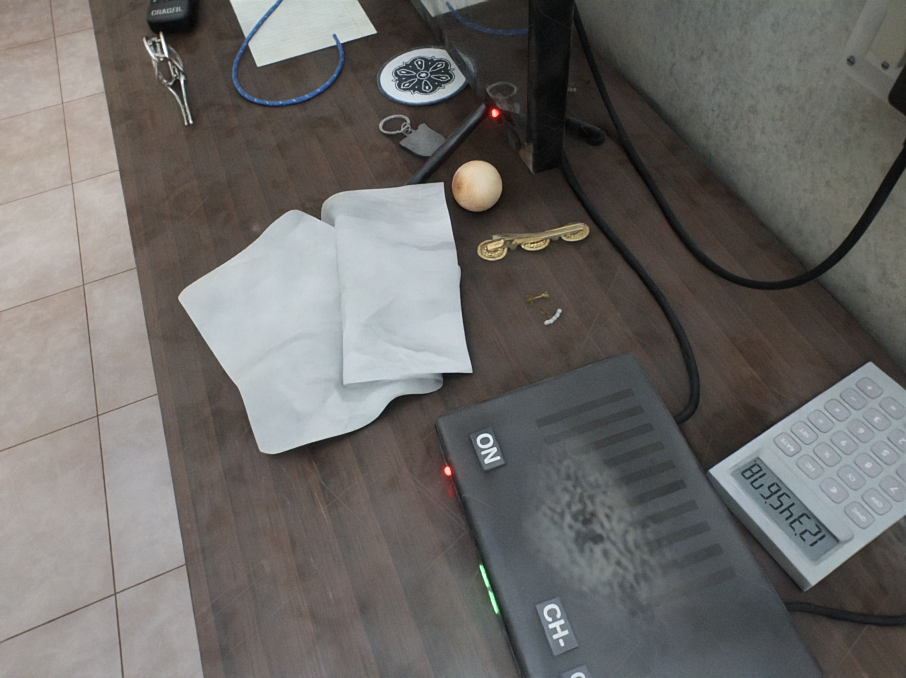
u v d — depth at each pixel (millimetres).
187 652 872
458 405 429
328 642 354
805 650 303
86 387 1116
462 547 377
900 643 338
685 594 318
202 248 523
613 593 321
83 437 1062
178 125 612
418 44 663
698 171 537
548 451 364
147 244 529
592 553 332
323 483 405
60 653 882
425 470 405
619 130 548
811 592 353
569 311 466
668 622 312
